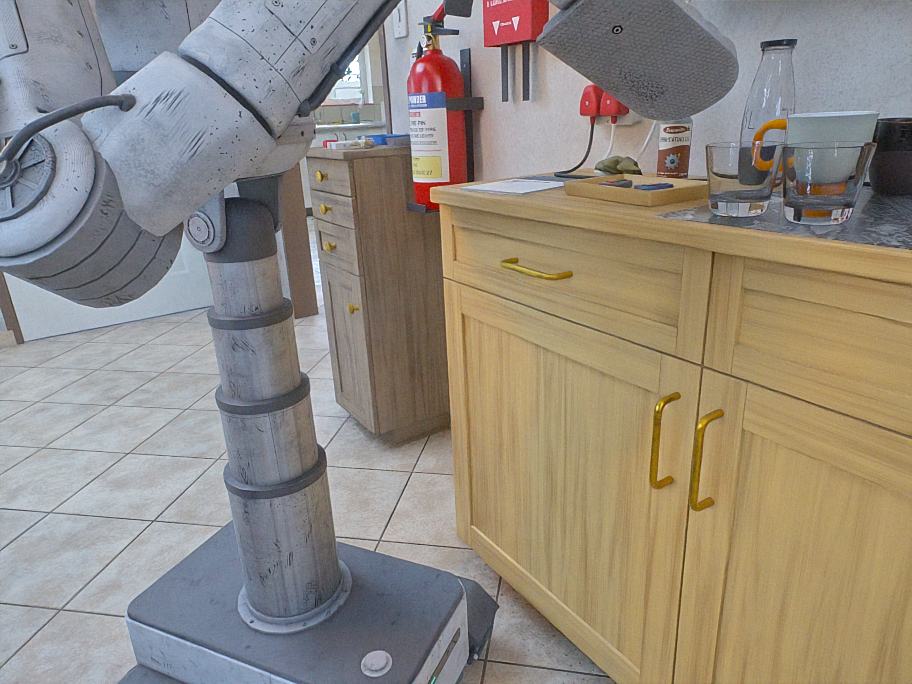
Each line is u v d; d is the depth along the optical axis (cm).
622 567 101.6
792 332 69.0
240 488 96.8
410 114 165.3
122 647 134.3
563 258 96.5
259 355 91.2
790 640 78.5
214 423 229.2
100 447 216.4
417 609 107.5
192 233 84.8
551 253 98.5
